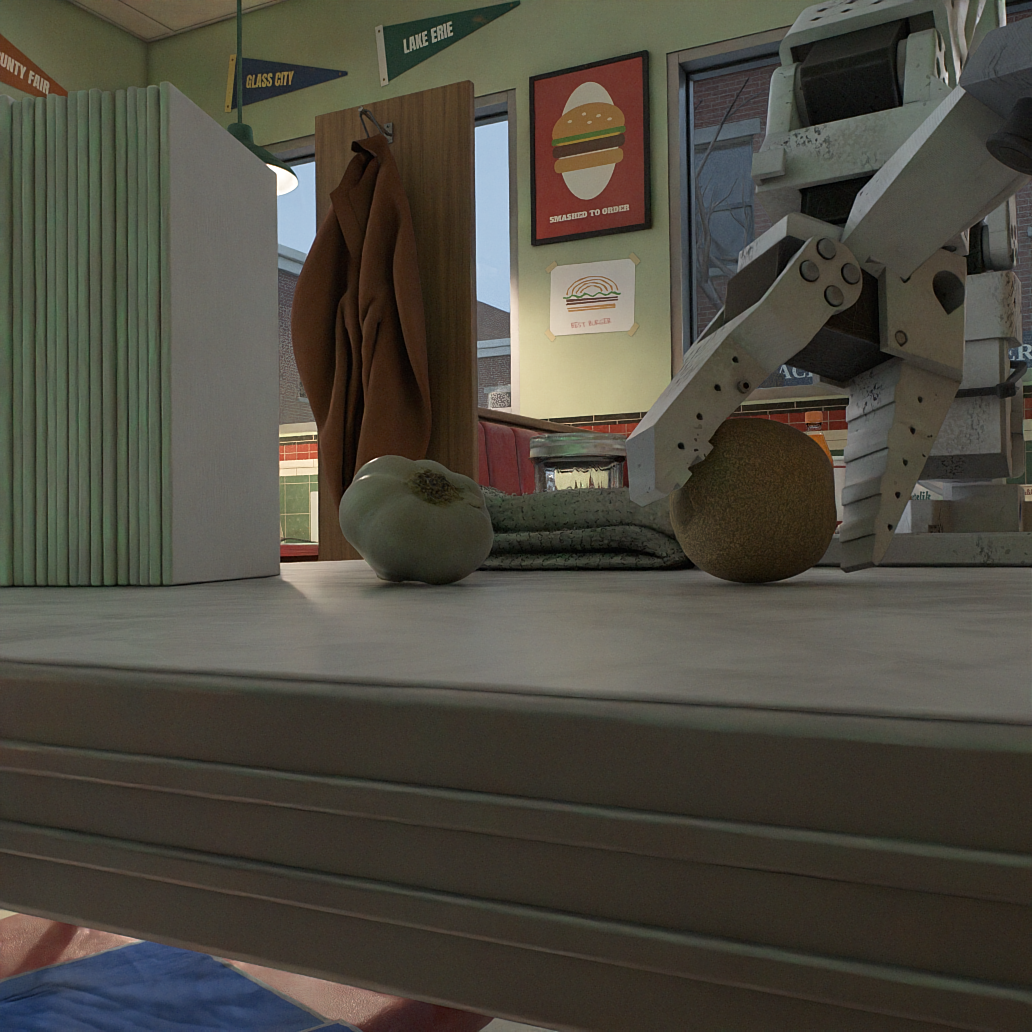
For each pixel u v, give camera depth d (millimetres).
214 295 371
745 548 289
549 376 3312
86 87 3851
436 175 2232
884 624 164
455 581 327
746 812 90
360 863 107
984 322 455
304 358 2193
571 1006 97
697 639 144
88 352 345
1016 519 478
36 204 351
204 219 365
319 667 118
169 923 119
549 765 98
